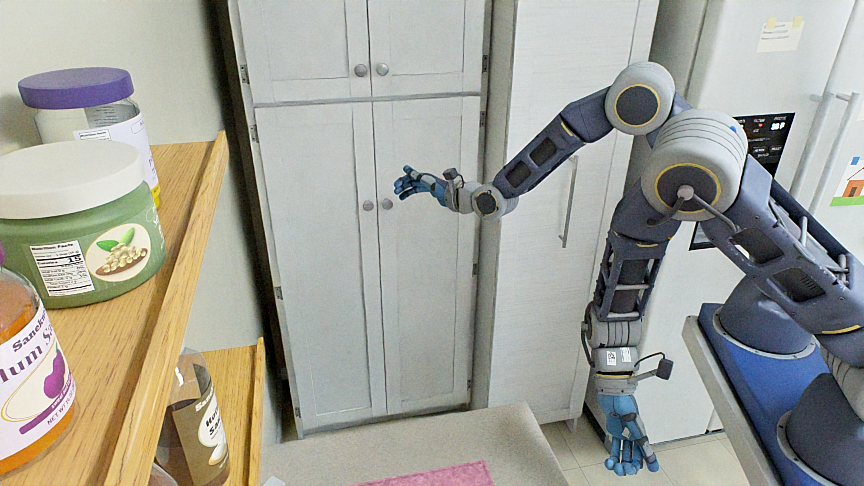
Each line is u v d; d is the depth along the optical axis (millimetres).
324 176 1672
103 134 443
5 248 355
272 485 952
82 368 329
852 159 1663
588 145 1644
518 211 1689
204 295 1141
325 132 1609
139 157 394
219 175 605
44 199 340
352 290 1890
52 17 565
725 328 987
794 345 924
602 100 891
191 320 1008
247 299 1774
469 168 1760
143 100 856
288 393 2477
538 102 1542
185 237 445
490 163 1732
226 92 1815
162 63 1002
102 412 299
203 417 570
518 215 1696
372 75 1554
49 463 270
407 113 1629
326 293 1872
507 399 2089
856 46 1476
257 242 2207
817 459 722
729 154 579
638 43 1517
